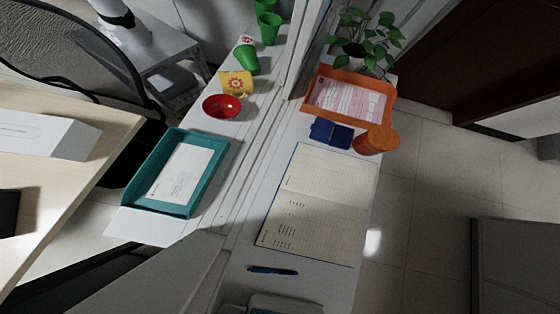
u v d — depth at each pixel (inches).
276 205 20.36
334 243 20.03
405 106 64.10
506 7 34.61
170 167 20.05
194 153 20.94
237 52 23.93
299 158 22.58
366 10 35.70
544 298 35.48
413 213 51.70
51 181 16.36
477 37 40.76
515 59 43.48
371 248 46.83
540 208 59.15
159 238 18.06
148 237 17.94
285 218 20.07
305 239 19.70
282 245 19.17
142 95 22.94
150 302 7.05
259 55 27.35
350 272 19.78
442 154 59.93
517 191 59.89
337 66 23.39
